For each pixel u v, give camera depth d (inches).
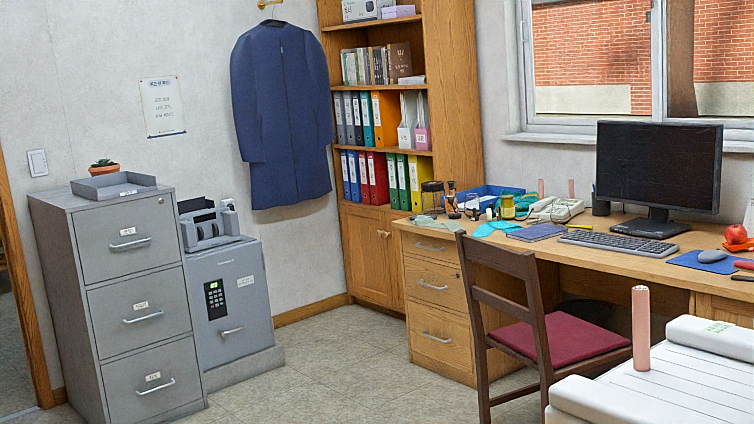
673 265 99.01
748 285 89.24
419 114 150.82
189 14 148.73
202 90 152.33
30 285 136.13
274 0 160.09
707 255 97.51
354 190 170.01
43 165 134.40
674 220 120.75
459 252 105.29
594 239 112.00
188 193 153.09
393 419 123.95
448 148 147.15
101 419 124.62
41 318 138.01
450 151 147.58
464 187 151.19
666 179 112.36
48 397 139.94
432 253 132.92
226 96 155.79
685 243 108.04
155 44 145.19
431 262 133.85
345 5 159.15
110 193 124.34
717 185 106.14
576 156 135.75
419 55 161.88
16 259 133.61
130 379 124.68
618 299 132.39
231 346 142.48
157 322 126.45
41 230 130.11
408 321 142.84
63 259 122.18
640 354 46.32
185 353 130.35
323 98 164.01
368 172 165.37
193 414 132.56
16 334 183.18
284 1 161.62
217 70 153.85
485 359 109.39
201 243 140.99
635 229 114.57
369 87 157.07
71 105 136.86
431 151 147.19
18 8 129.52
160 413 128.80
